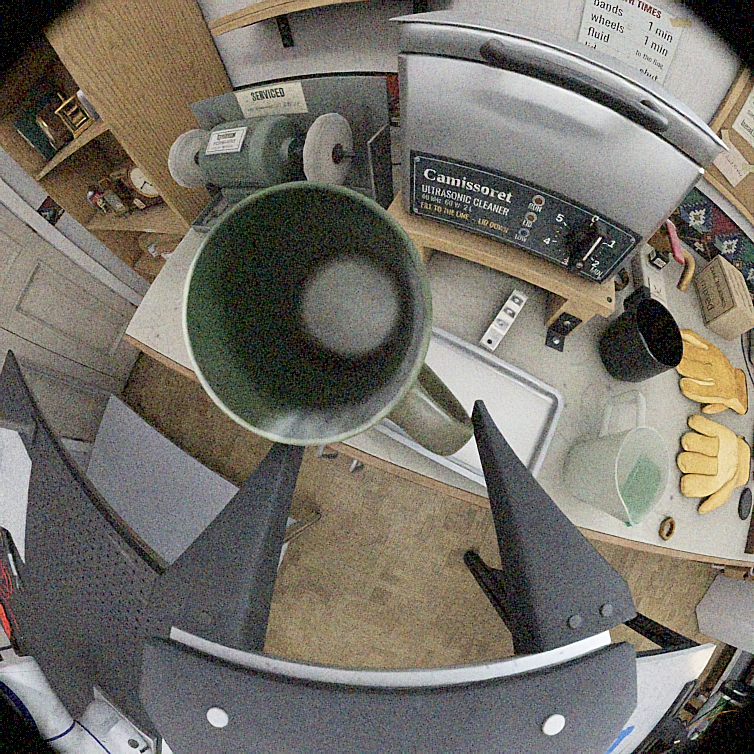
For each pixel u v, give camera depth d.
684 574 0.789
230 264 0.097
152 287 0.403
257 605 0.066
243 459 1.191
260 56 0.304
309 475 1.154
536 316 0.330
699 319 0.308
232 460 1.193
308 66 0.329
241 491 0.093
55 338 0.812
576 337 0.319
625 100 0.058
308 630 0.960
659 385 0.290
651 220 0.134
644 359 0.229
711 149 0.054
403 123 0.167
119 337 1.215
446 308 0.342
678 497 0.244
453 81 0.118
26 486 0.342
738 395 0.242
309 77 0.356
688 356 0.280
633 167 0.109
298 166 0.312
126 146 0.271
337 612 0.982
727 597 0.503
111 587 0.286
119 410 1.065
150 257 1.021
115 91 0.174
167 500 0.936
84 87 0.119
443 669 0.050
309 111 0.270
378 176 0.312
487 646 0.877
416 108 0.148
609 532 0.250
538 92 0.101
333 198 0.077
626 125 0.087
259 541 0.078
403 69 0.120
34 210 0.464
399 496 1.106
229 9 0.177
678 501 0.242
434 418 0.098
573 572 0.061
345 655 0.915
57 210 0.581
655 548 0.231
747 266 0.233
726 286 0.238
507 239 0.237
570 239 0.190
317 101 0.252
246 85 0.380
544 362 0.314
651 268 0.305
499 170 0.174
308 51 0.294
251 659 0.051
